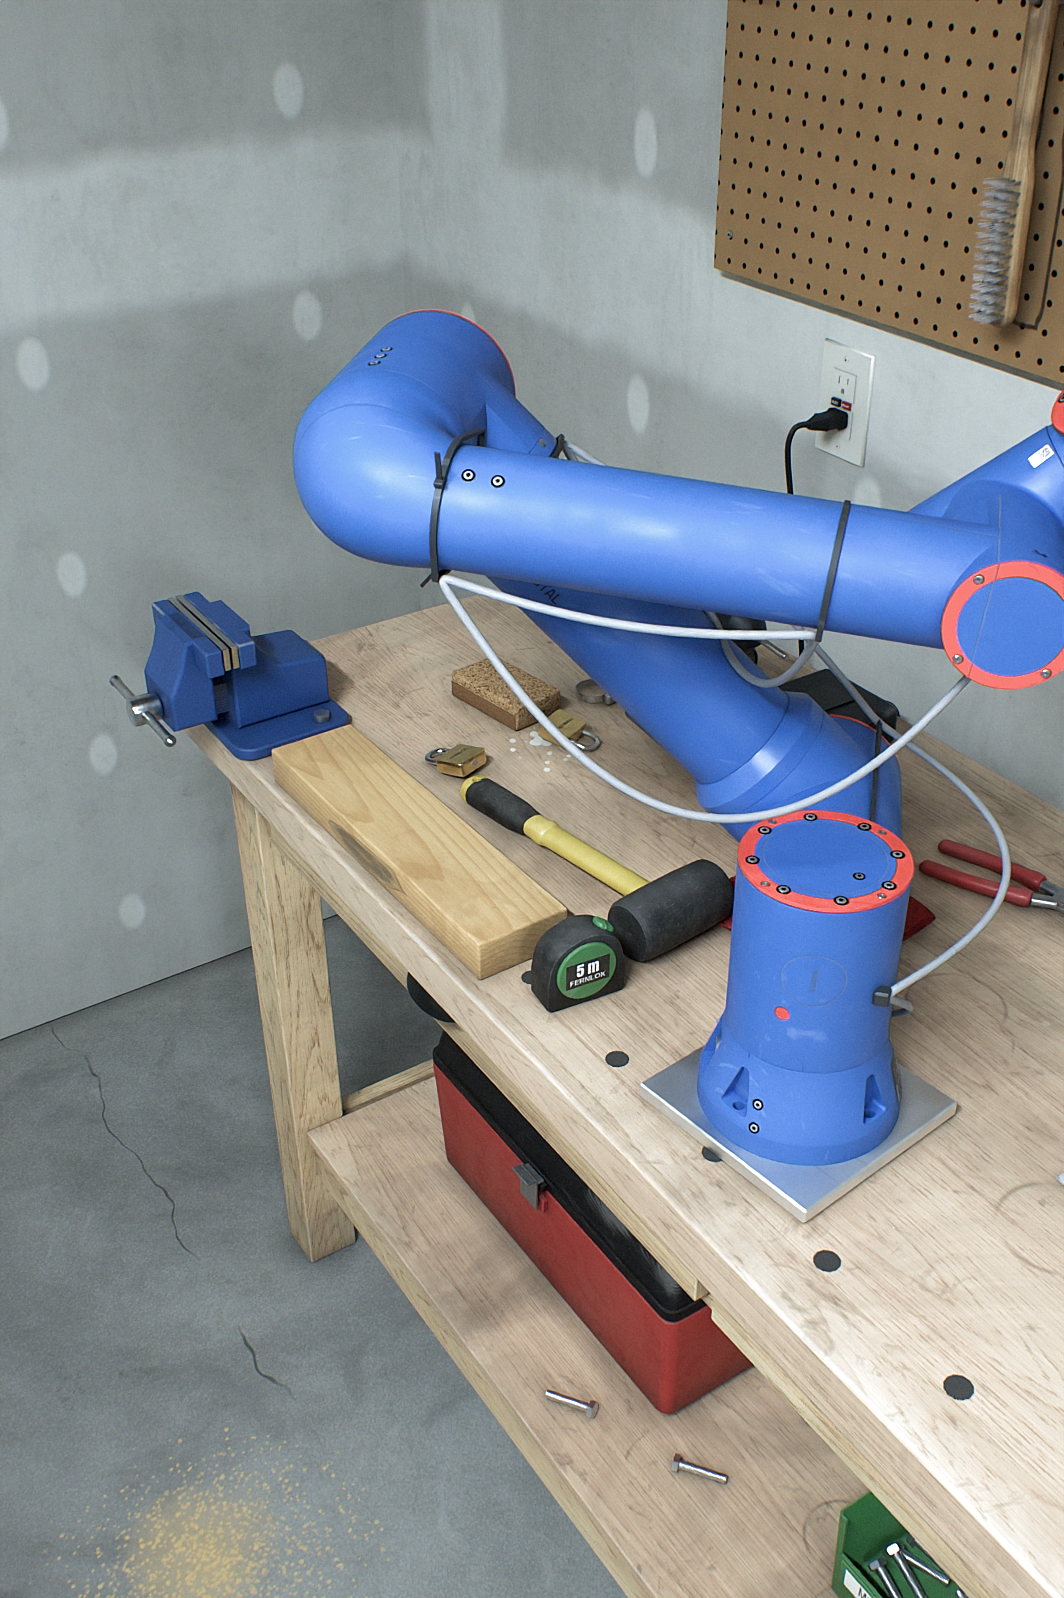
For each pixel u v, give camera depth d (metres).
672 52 1.681
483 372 1.051
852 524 0.897
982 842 1.456
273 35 2.060
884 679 1.706
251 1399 1.975
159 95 2.015
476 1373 1.774
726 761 1.125
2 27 1.877
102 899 2.540
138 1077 2.477
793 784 1.118
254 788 1.583
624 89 1.768
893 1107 1.112
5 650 2.250
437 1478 1.880
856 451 1.626
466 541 0.924
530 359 2.106
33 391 2.102
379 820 1.424
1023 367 1.388
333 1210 2.132
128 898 2.568
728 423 1.796
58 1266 2.156
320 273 2.252
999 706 1.572
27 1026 2.572
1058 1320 0.998
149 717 1.560
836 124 1.485
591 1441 1.644
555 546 0.915
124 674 2.375
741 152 1.607
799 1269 1.035
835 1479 1.604
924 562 0.887
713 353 1.780
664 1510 1.576
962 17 1.327
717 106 1.649
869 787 1.133
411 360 0.999
